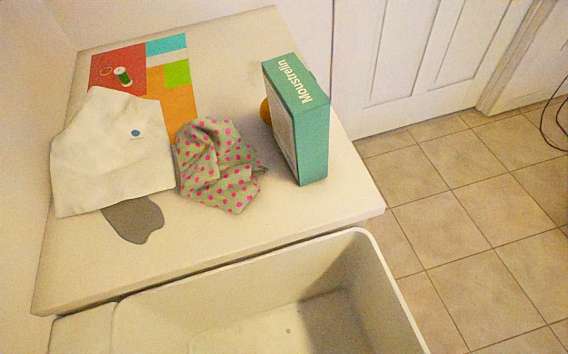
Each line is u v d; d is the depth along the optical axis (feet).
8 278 1.617
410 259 4.634
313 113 1.492
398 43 4.483
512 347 3.898
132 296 1.837
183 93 2.588
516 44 4.973
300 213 1.858
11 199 1.783
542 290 4.231
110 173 2.119
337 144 2.130
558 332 3.942
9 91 2.017
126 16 3.004
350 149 2.095
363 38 4.237
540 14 4.511
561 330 3.951
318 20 3.576
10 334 1.539
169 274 1.758
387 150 5.813
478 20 4.552
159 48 3.005
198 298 2.091
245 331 2.616
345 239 2.011
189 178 1.884
